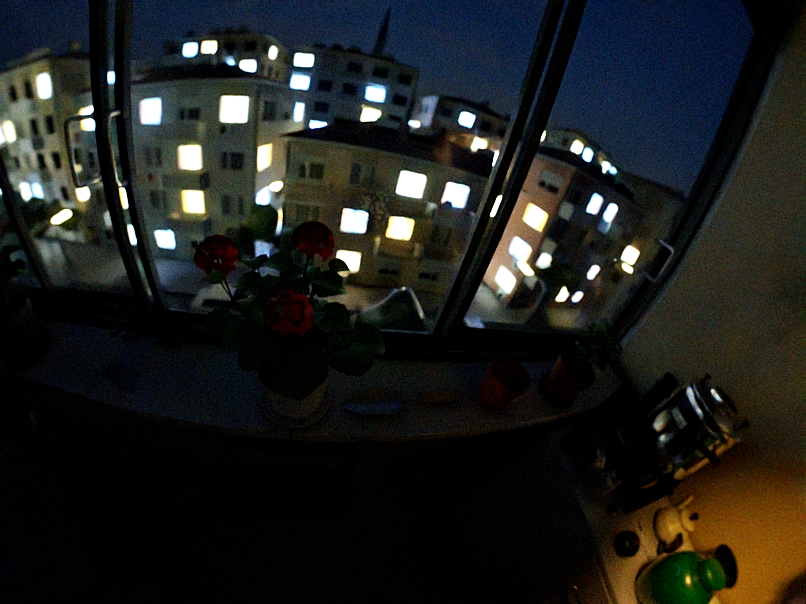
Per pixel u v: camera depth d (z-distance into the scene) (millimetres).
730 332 425
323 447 659
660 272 607
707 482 386
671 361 609
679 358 582
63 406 576
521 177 416
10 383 446
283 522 900
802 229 222
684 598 174
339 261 408
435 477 984
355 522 987
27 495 186
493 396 554
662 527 380
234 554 715
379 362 631
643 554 356
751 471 277
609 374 802
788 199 246
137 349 444
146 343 465
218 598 545
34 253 293
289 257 339
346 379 568
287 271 358
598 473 520
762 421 290
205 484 825
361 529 967
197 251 249
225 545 731
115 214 317
